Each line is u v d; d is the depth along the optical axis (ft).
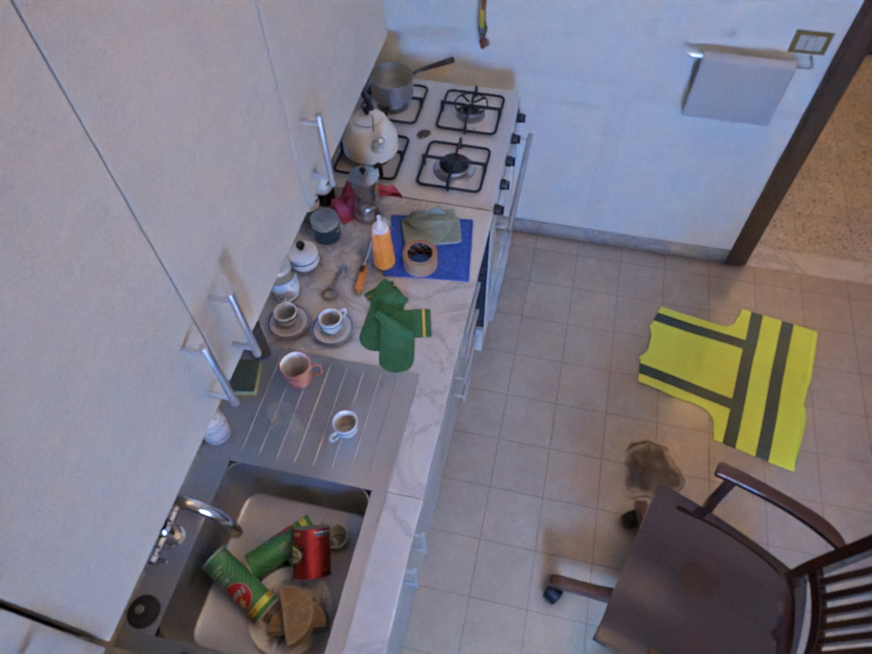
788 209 10.788
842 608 5.549
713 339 9.390
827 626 5.634
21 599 2.310
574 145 9.029
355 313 6.117
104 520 2.704
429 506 6.997
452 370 5.767
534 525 7.971
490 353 9.327
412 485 5.192
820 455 8.431
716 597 6.225
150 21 2.445
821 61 7.394
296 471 5.260
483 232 6.654
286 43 3.589
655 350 9.302
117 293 2.526
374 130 6.827
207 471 5.270
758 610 6.161
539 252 10.347
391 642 5.854
